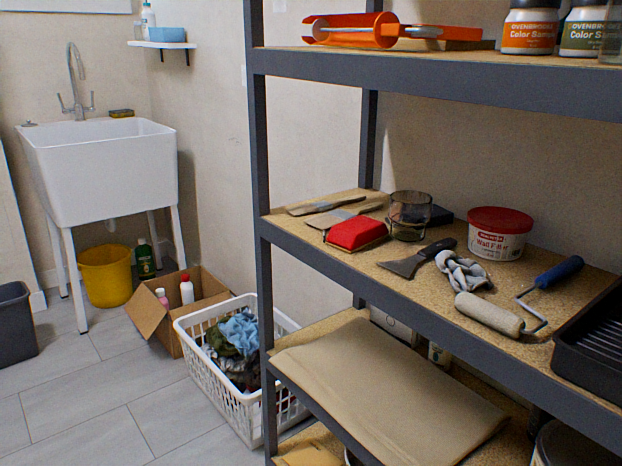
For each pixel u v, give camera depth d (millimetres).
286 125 1558
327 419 1042
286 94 1517
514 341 643
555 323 684
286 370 1125
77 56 2027
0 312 1814
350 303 1509
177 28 1931
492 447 945
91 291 2280
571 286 784
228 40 1725
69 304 2352
